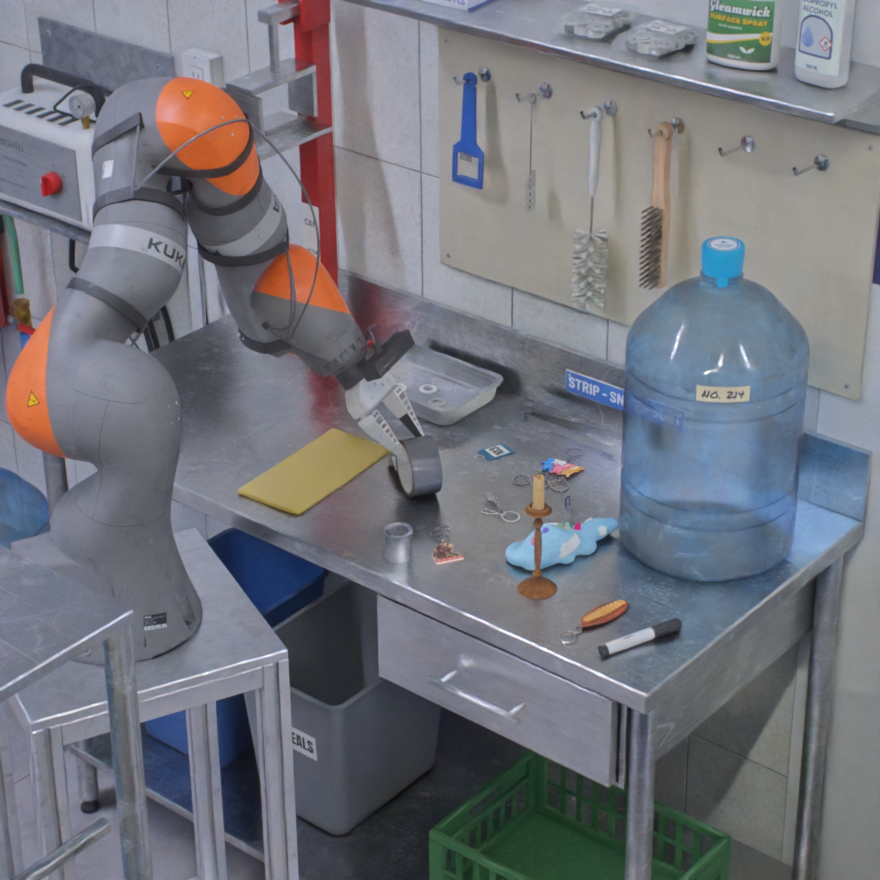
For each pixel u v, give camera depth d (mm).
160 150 3056
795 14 3096
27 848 4007
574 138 3426
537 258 3575
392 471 3499
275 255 3237
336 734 3650
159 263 3007
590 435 3597
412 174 3705
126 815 2049
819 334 3264
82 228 4018
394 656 3284
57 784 3028
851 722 3539
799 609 3384
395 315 3846
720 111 3226
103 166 3074
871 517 3350
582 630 3093
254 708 3767
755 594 3171
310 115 3649
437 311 3773
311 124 3651
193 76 3919
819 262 3214
